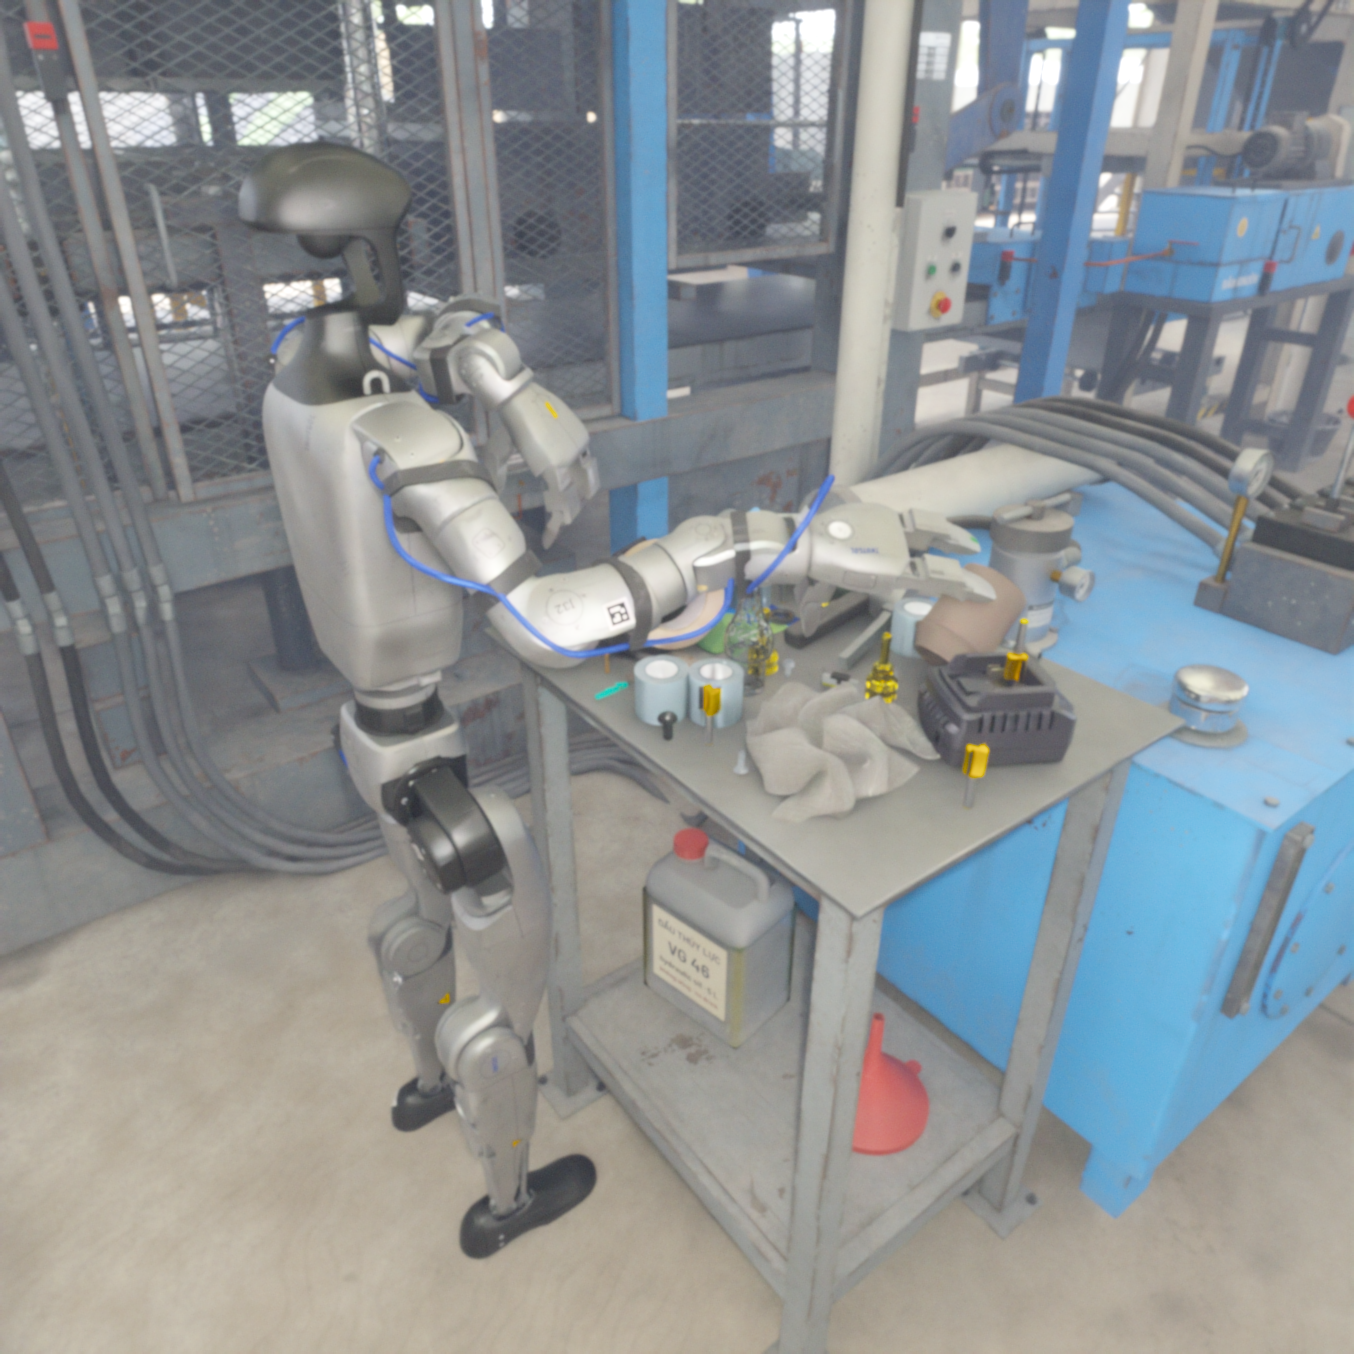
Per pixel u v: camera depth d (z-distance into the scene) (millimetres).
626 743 1013
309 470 890
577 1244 1378
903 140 1668
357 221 840
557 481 1011
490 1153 1282
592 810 2227
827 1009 916
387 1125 1538
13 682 2717
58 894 1862
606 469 2271
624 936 1889
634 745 1001
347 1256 1363
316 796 2111
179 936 1887
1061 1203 1430
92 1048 1663
